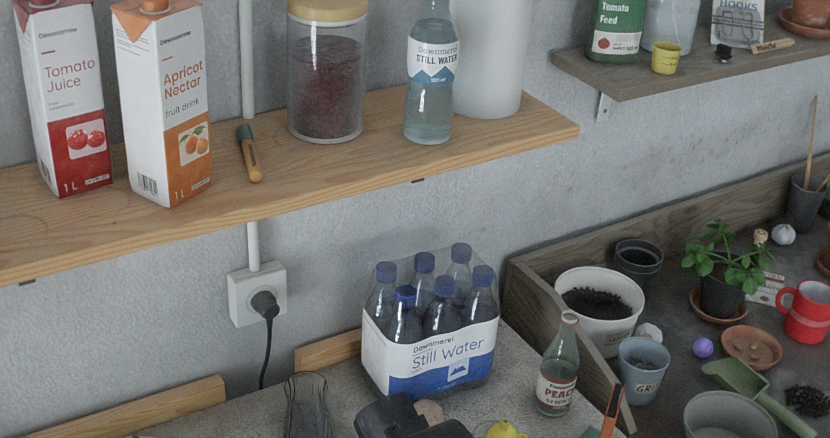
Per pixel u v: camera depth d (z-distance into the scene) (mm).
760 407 1396
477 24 1160
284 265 1369
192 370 1370
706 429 1437
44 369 1228
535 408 1412
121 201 999
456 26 1184
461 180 1484
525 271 1582
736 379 1521
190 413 1359
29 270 891
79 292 1199
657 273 1689
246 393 1456
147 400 1323
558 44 1450
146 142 960
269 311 1303
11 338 1175
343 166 1095
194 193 1014
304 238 1365
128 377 1313
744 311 1695
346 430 1348
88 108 965
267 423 1349
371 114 1221
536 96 1483
